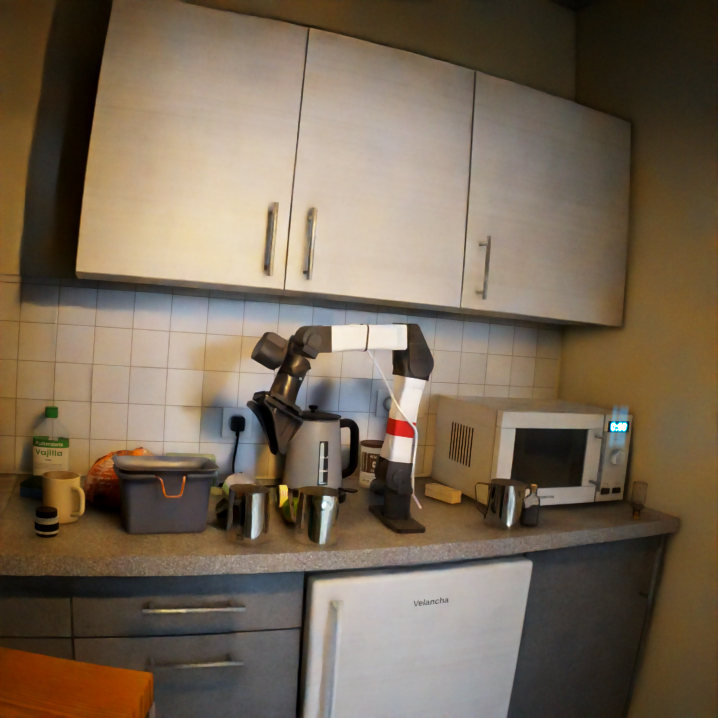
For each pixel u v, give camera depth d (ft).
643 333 6.159
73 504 4.146
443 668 4.615
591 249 6.097
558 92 7.059
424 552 4.457
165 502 4.164
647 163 6.123
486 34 6.645
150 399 5.630
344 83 5.028
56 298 5.255
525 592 4.840
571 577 5.185
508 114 5.630
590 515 5.489
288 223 4.957
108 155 4.407
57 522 3.863
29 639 3.611
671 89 5.778
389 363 6.473
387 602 4.380
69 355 5.335
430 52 6.408
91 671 1.944
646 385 6.088
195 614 4.010
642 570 5.529
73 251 5.300
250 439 6.003
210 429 5.855
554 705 5.285
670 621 5.502
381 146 5.192
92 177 4.379
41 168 5.128
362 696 4.374
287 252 4.984
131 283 5.487
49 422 5.308
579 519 5.342
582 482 5.726
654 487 5.892
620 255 6.250
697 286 5.537
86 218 4.391
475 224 5.578
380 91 5.150
